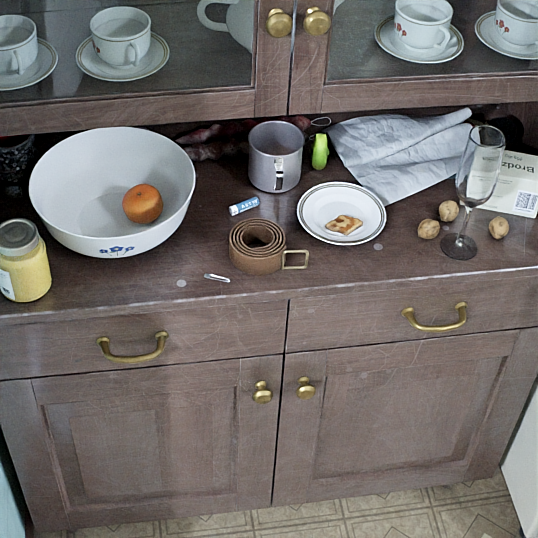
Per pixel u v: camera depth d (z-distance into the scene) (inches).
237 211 56.17
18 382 55.86
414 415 65.82
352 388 62.03
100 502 68.40
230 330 55.40
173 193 56.19
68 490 66.48
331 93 48.64
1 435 64.54
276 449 66.45
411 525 77.04
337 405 63.44
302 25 45.26
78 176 56.81
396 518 77.45
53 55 50.19
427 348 60.01
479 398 65.94
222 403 61.16
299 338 57.04
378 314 56.56
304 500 72.36
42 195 54.31
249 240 54.51
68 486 66.05
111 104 46.87
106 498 67.81
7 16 49.22
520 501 72.85
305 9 44.61
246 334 55.92
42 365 55.02
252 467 67.38
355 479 71.28
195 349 56.20
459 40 52.87
